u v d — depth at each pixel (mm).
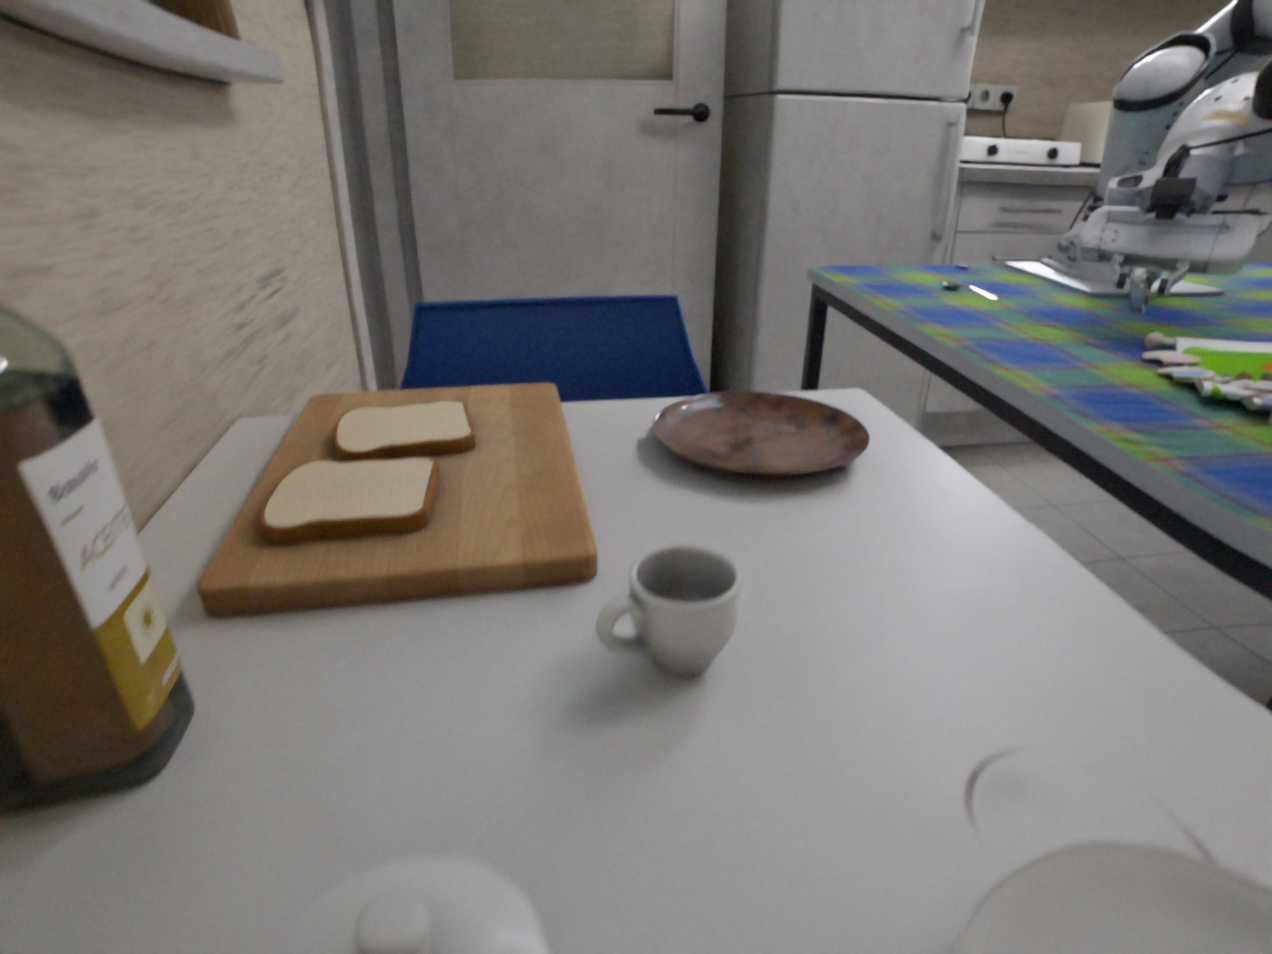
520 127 2024
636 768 349
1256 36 1242
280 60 777
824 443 684
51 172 494
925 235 2088
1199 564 1852
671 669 402
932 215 2065
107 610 299
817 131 1920
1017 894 269
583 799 332
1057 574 500
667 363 980
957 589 484
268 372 879
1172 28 2548
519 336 951
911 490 614
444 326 916
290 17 1014
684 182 2140
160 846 304
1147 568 1835
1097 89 2588
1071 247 1487
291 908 280
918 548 531
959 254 2176
